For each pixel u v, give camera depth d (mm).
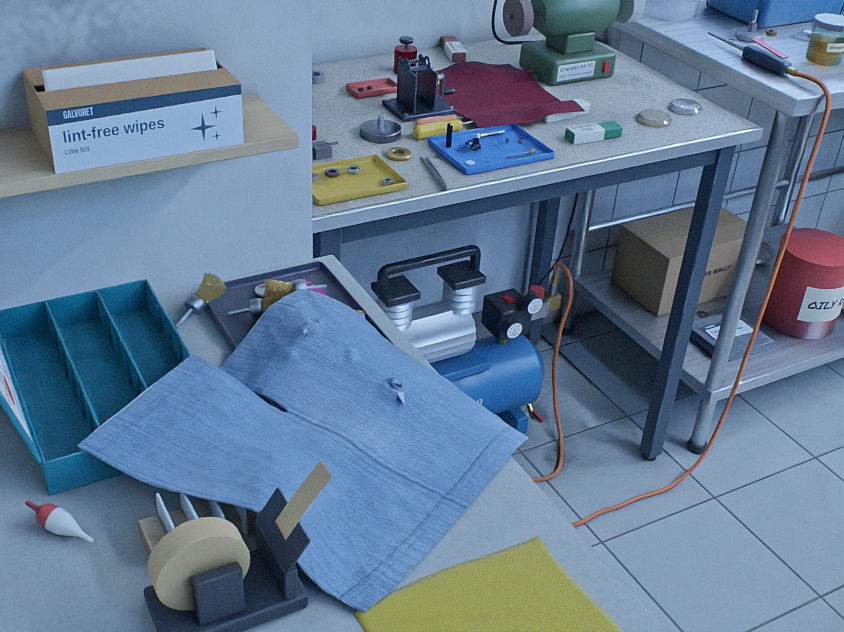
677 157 1832
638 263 2465
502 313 2159
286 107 1316
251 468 970
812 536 2123
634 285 2498
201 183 1314
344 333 1156
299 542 856
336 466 1034
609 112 1869
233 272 1407
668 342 2125
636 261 2470
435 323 2087
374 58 2036
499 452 1074
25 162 1094
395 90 1888
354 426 1074
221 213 1350
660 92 1966
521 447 2307
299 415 1088
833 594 1996
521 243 2523
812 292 2335
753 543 2098
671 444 2343
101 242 1289
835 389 2551
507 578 936
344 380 1109
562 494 2187
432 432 1085
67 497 993
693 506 2180
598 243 2656
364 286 2353
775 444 2362
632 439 2350
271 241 1411
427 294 2460
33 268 1263
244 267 1412
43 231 1244
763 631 1912
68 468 987
